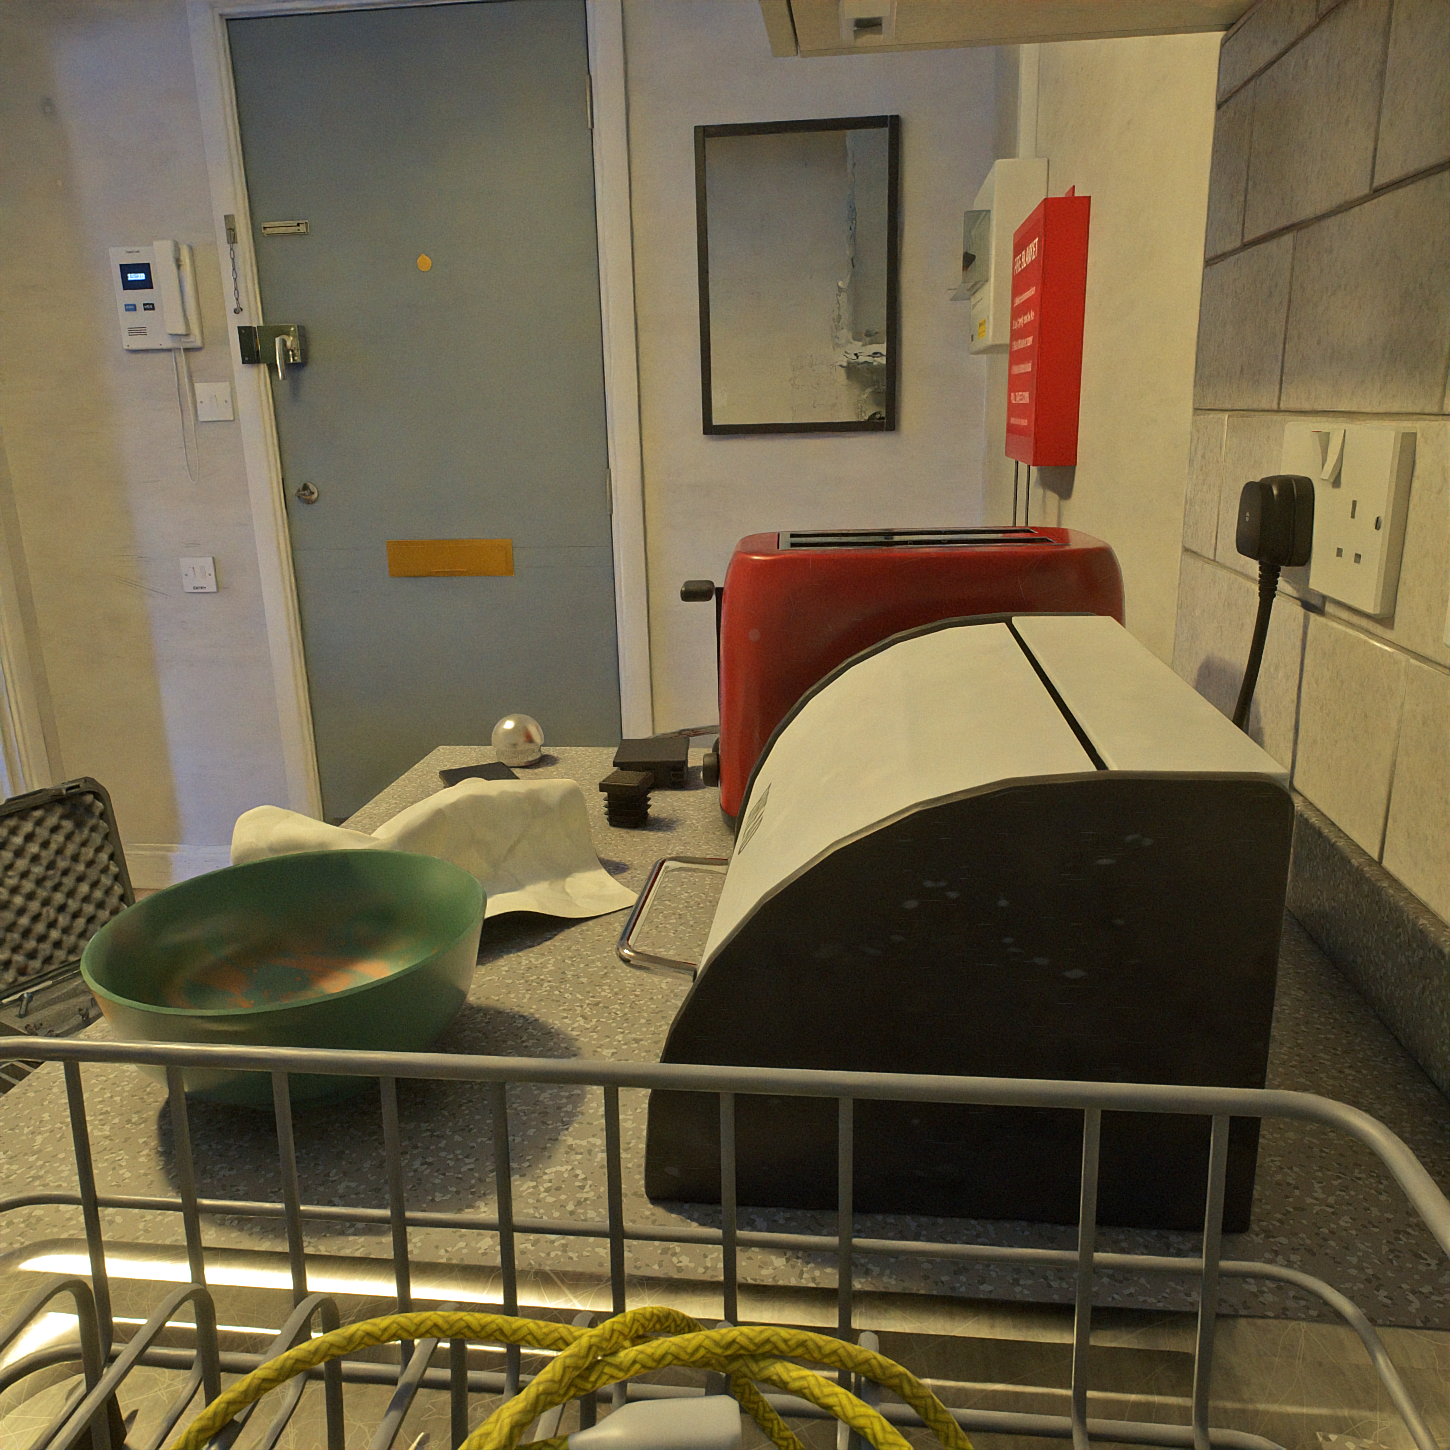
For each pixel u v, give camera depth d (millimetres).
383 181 2523
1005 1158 402
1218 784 359
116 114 2551
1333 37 611
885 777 435
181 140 2549
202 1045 311
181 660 2878
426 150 2496
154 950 523
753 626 730
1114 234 1193
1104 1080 389
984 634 615
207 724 2915
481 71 2441
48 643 2909
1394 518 525
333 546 2755
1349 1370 340
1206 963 374
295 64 2481
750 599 728
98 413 2735
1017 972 383
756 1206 420
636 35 2386
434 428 2652
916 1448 326
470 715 2827
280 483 2727
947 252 2425
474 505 2688
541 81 2432
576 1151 454
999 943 381
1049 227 1332
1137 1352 349
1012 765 398
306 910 575
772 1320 364
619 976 593
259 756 2922
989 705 476
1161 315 1000
